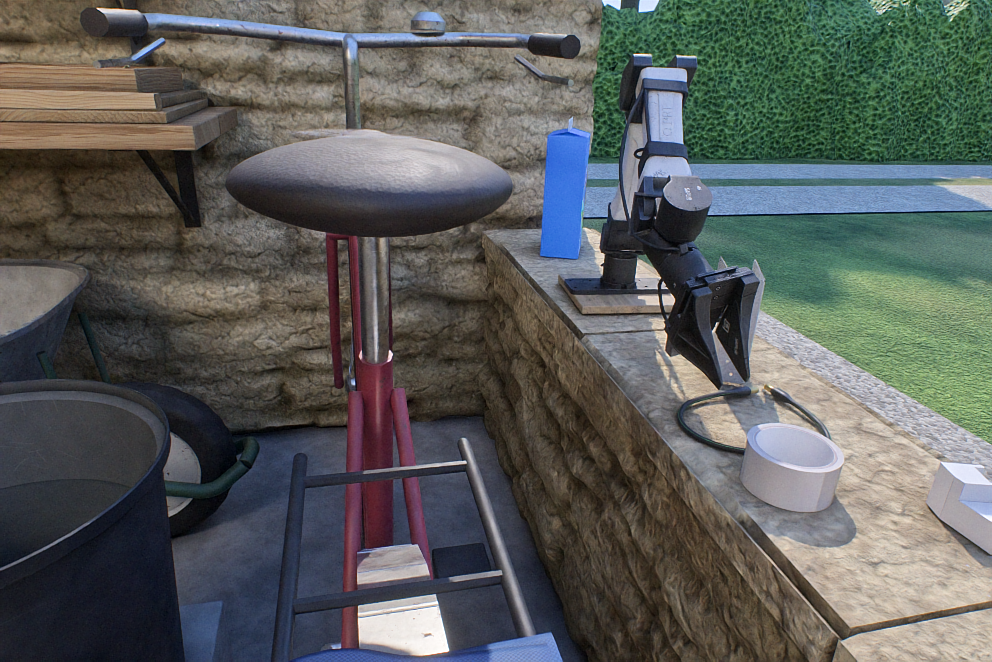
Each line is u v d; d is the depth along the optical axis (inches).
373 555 19.07
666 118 34.19
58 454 33.74
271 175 13.07
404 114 61.89
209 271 63.28
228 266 63.51
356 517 20.73
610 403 36.01
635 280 49.02
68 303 49.60
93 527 23.11
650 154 33.30
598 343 40.20
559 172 55.49
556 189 56.08
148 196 59.49
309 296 66.57
